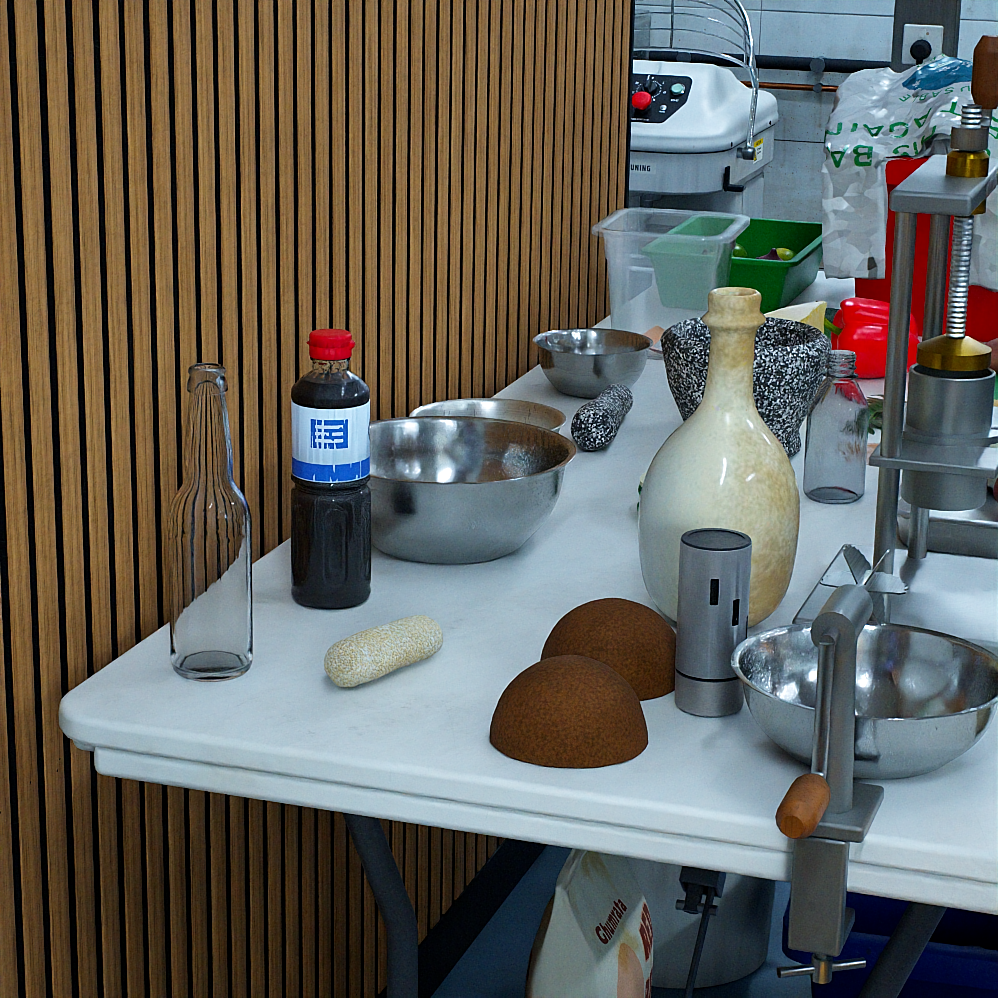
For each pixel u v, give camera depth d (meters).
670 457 1.839
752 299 1.810
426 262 2.563
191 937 2.172
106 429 1.917
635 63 4.851
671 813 1.556
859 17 5.613
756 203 5.102
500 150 2.764
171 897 2.117
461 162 2.650
